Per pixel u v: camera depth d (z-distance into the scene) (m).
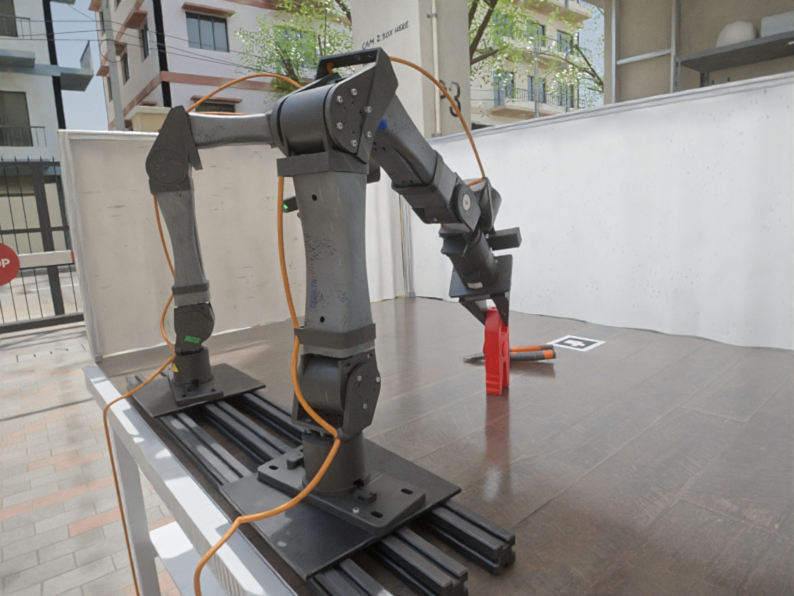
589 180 1.286
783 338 1.022
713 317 1.112
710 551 0.453
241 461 0.677
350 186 0.475
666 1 2.905
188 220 0.814
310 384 0.506
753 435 0.667
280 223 0.489
